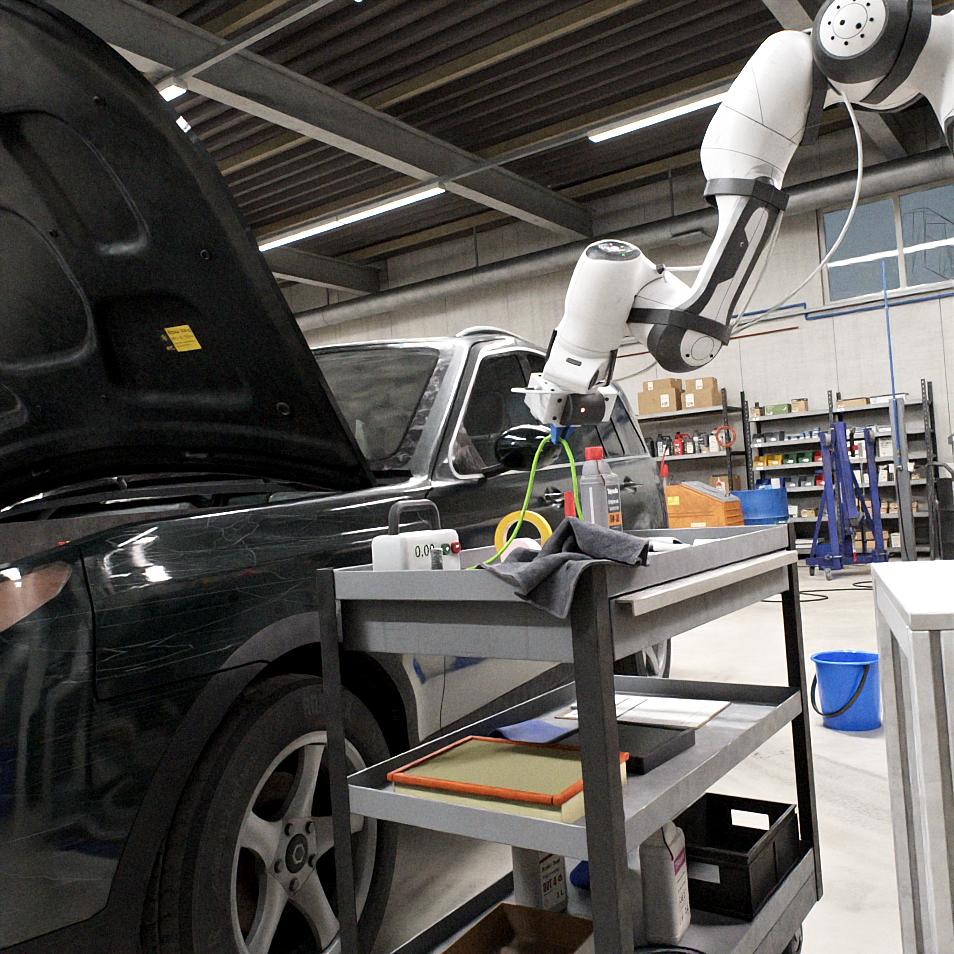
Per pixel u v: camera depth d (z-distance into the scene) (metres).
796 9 6.670
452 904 2.225
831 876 2.230
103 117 1.737
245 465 2.340
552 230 11.851
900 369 10.321
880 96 1.029
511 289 13.407
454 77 8.276
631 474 4.024
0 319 2.298
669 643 4.276
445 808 1.313
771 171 1.103
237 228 1.852
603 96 9.176
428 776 1.421
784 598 1.890
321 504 1.912
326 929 1.783
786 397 11.082
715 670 4.753
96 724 1.344
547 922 1.593
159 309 2.097
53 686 1.307
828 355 10.781
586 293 1.166
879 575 1.089
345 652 1.982
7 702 1.264
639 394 11.503
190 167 1.772
